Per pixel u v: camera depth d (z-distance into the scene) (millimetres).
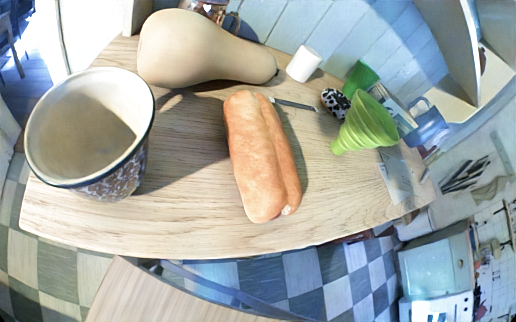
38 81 724
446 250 887
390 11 300
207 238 145
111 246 104
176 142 179
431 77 493
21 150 507
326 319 872
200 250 137
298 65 341
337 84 484
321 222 205
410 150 560
